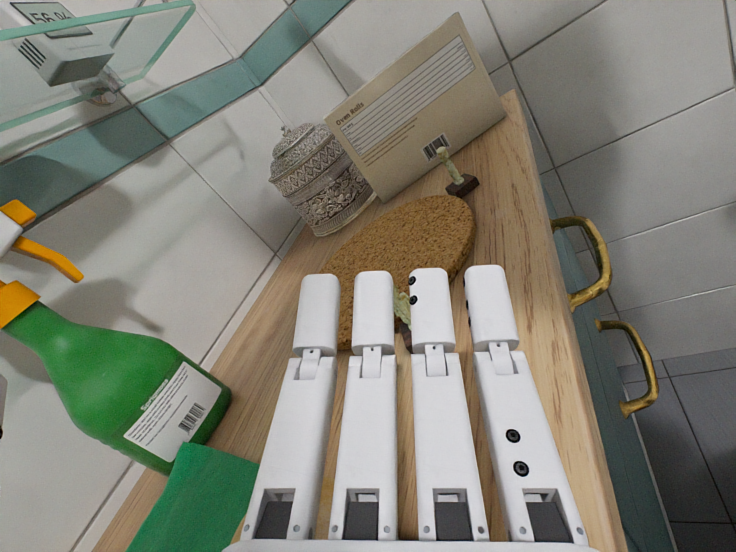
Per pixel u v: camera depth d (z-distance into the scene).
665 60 0.527
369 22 0.575
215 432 0.312
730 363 0.818
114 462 0.324
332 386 0.114
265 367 0.343
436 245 0.297
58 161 0.366
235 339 0.440
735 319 0.784
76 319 0.336
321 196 0.481
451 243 0.285
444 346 0.118
